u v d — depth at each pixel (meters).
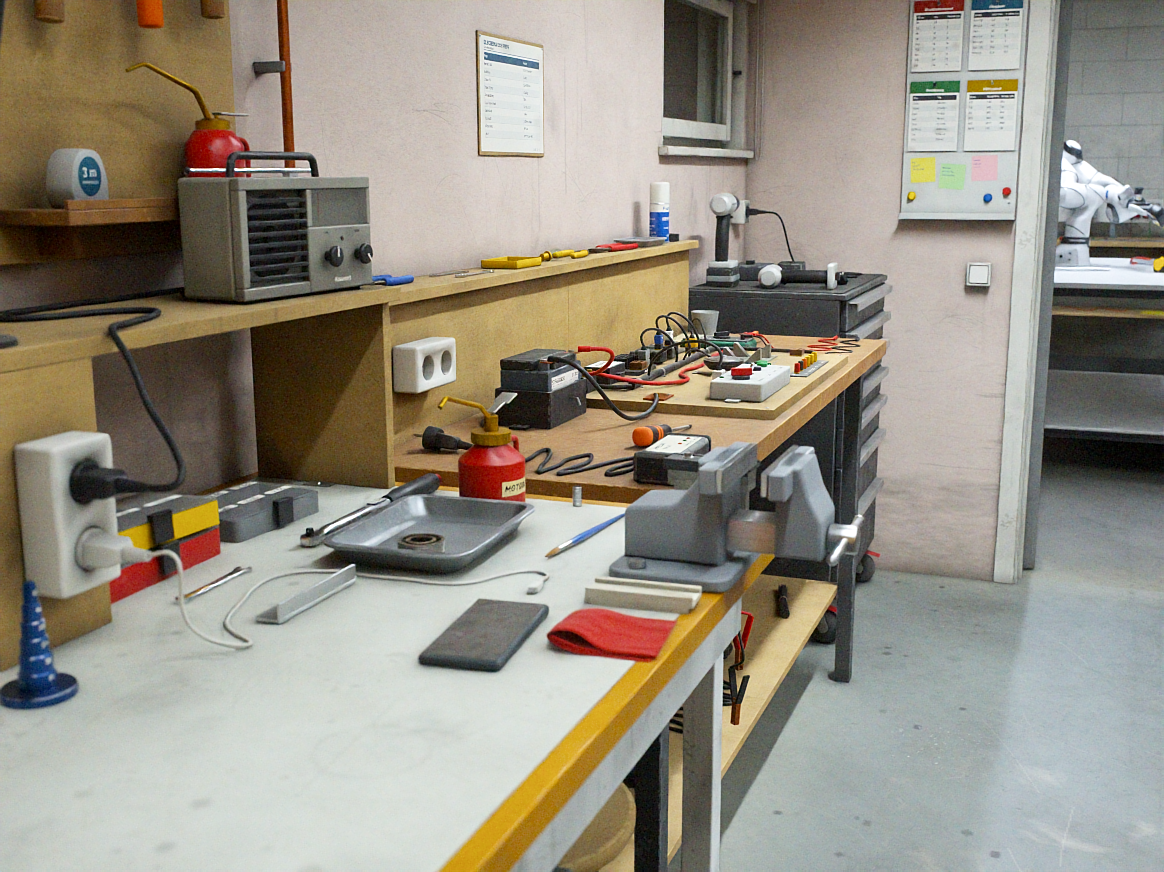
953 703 3.262
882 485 4.128
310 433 1.758
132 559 1.102
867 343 3.188
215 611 1.249
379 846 0.812
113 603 1.273
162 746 0.954
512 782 0.896
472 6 2.360
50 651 1.046
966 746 3.018
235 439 1.788
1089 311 8.146
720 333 3.032
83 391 1.163
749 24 4.183
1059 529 4.845
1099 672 3.461
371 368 1.704
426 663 1.107
